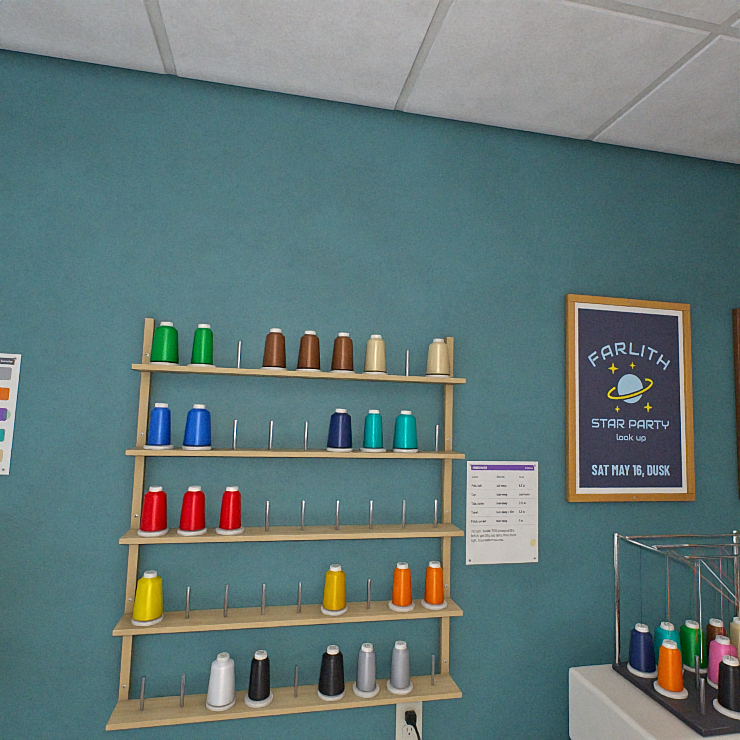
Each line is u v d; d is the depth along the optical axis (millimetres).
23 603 1128
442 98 1349
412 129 1418
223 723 1193
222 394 1253
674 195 1588
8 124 1201
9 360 1159
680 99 1324
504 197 1462
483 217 1443
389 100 1364
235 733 1197
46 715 1120
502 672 1346
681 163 1603
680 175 1599
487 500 1374
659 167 1584
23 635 1123
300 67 1243
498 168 1465
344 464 1303
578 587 1412
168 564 1196
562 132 1493
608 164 1546
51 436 1166
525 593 1377
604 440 1457
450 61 1206
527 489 1401
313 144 1355
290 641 1240
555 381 1448
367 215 1370
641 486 1470
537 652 1371
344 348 1235
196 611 1173
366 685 1182
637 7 1038
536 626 1376
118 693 1153
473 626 1339
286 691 1190
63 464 1167
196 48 1187
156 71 1274
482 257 1432
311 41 1154
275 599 1240
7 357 1159
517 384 1423
